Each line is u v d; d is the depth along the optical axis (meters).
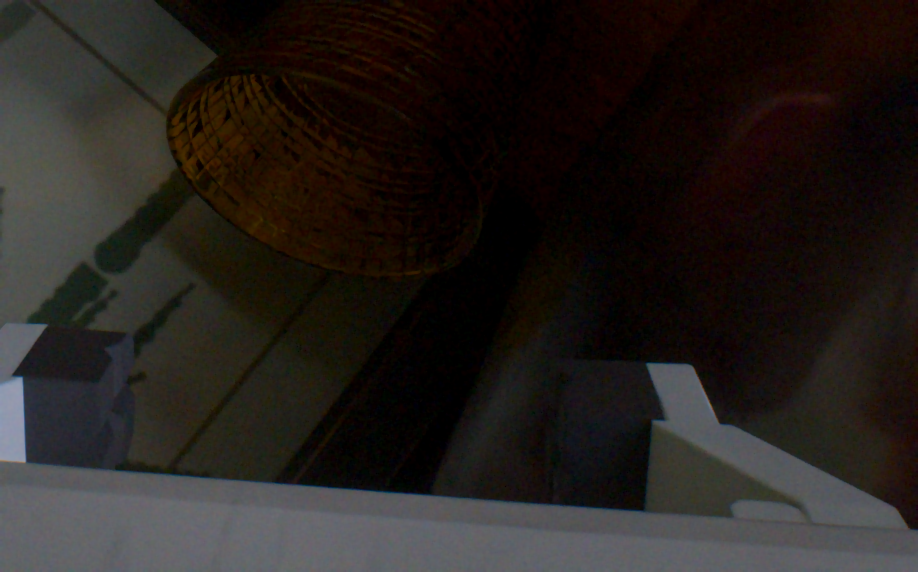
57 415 0.145
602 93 0.359
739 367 0.160
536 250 0.220
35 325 0.158
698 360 0.164
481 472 0.180
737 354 0.162
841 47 0.203
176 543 0.097
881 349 0.155
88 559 0.095
